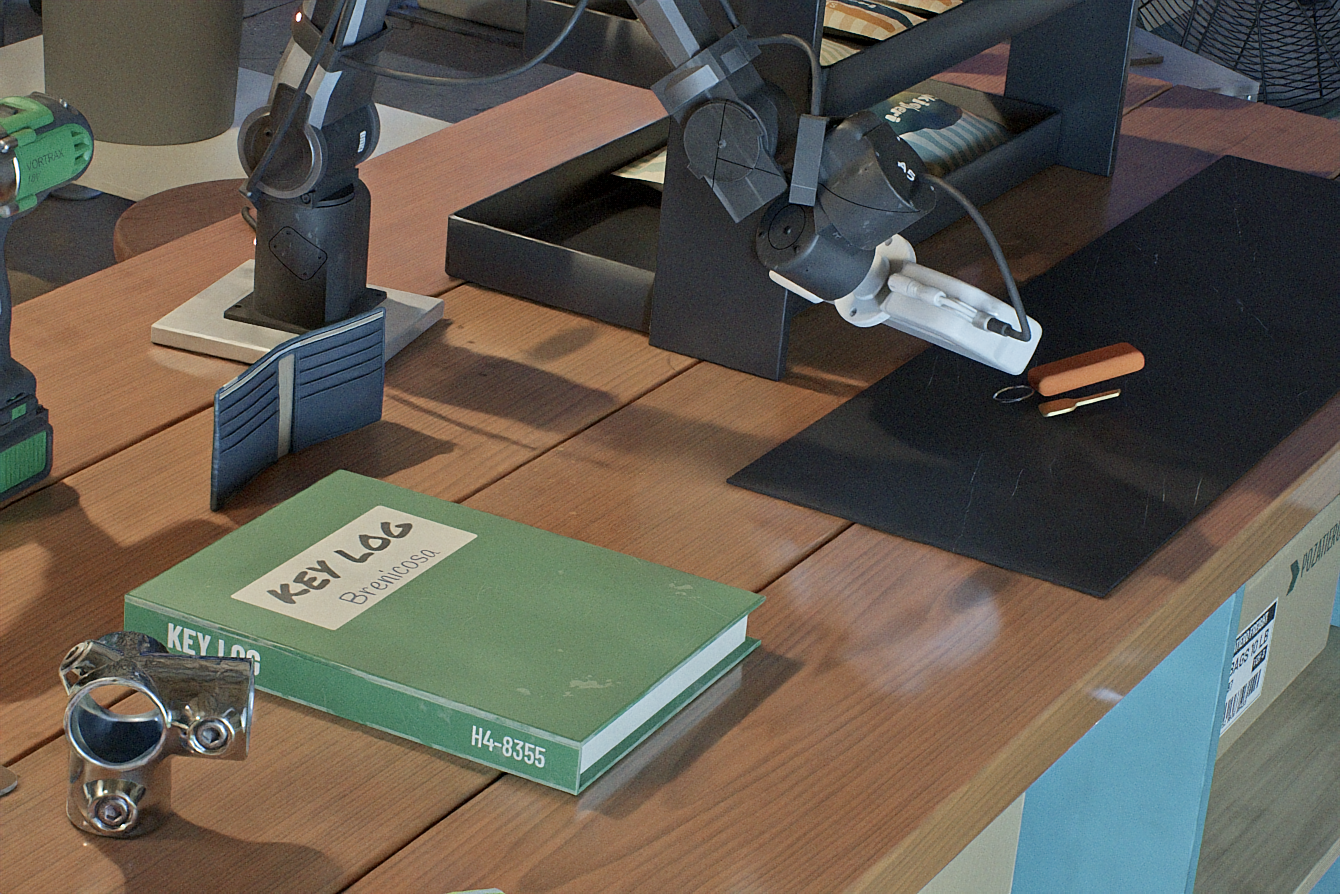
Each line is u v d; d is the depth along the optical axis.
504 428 2.178
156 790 1.666
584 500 2.085
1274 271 2.577
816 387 2.288
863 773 1.797
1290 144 2.889
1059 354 2.376
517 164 2.660
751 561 2.026
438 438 2.154
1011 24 2.473
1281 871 2.641
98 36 4.602
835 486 2.131
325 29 2.138
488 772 1.761
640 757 1.791
